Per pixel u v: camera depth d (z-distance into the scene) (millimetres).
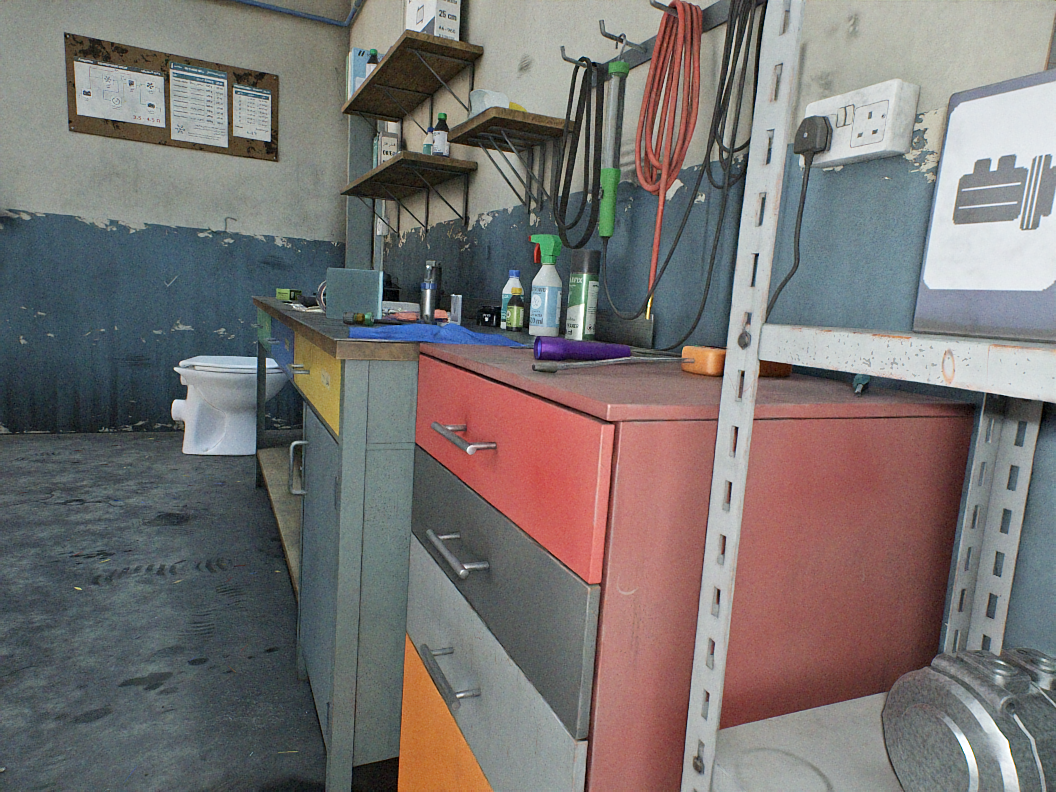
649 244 1437
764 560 730
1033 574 779
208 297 4324
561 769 701
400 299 3231
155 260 4180
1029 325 539
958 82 857
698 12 1252
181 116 4115
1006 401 795
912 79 911
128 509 2918
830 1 1030
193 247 4249
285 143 4364
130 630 1954
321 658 1415
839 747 683
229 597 2182
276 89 4292
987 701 545
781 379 959
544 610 736
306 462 1651
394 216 3399
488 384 885
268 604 2151
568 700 688
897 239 926
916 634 850
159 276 4201
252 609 2113
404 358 1208
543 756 738
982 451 792
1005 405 796
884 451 777
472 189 2399
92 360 4133
